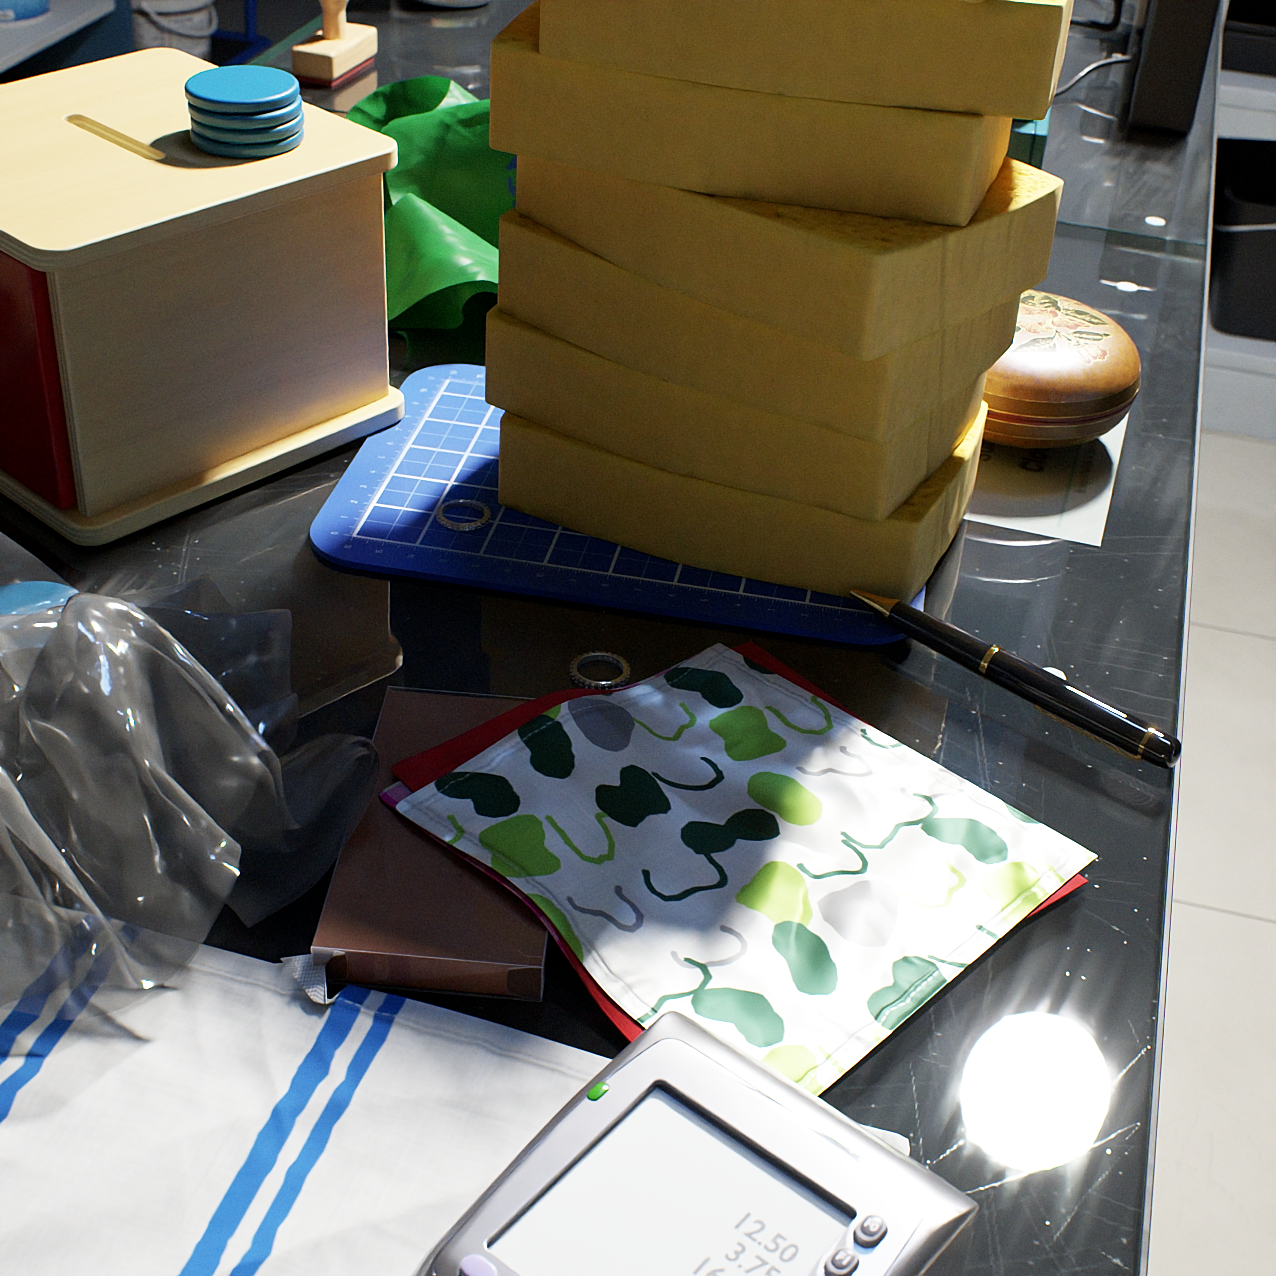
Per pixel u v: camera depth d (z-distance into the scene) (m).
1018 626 0.748
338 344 0.793
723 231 0.656
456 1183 0.494
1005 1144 0.530
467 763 0.613
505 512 0.771
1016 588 0.771
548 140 0.670
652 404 0.717
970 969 0.587
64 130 0.762
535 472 0.758
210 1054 0.526
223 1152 0.498
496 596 0.744
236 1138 0.502
